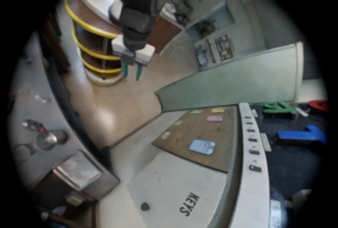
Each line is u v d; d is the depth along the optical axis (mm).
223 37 2083
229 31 1807
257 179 133
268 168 148
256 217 64
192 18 2220
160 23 702
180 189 204
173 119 1070
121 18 76
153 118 1494
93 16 171
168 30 887
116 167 528
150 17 81
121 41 130
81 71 662
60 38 358
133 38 113
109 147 959
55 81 326
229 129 444
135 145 780
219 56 2676
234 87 622
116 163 579
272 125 265
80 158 242
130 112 1206
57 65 370
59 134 165
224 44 2221
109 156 671
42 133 112
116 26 261
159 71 1614
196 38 3629
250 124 335
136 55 162
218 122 568
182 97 1139
